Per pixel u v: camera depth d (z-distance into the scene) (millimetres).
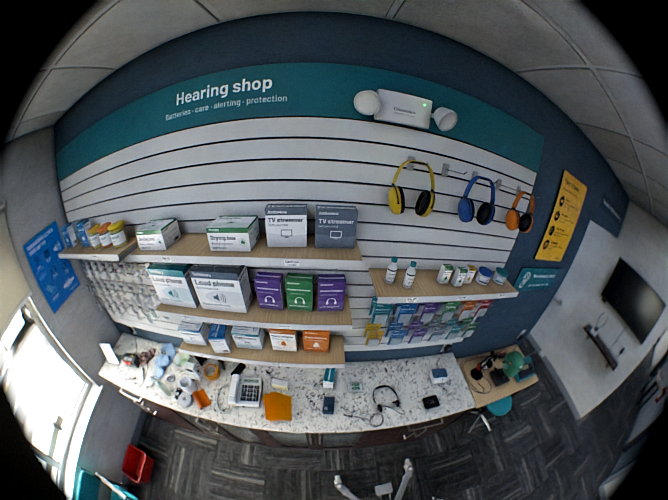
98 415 639
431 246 901
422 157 692
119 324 1152
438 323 1115
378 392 1186
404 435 1236
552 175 720
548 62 244
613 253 1068
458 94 546
